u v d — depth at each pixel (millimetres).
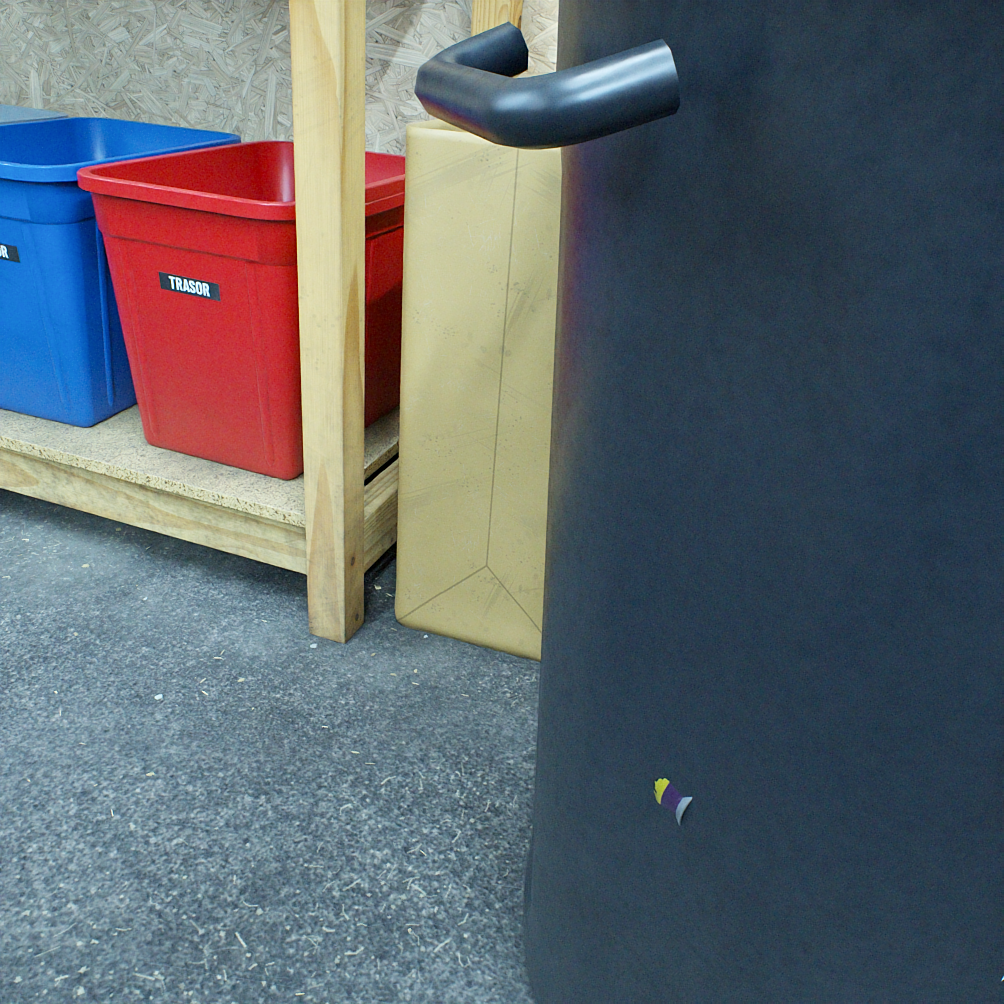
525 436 890
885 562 318
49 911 697
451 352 878
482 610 997
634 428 380
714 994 464
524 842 784
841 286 293
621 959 524
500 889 741
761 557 356
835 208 284
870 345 292
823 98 273
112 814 781
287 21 1186
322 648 998
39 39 1329
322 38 734
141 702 905
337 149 769
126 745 853
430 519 968
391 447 1117
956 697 328
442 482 944
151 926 691
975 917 384
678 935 475
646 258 348
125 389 1143
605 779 476
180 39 1250
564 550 464
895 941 393
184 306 951
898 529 310
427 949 690
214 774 829
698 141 311
